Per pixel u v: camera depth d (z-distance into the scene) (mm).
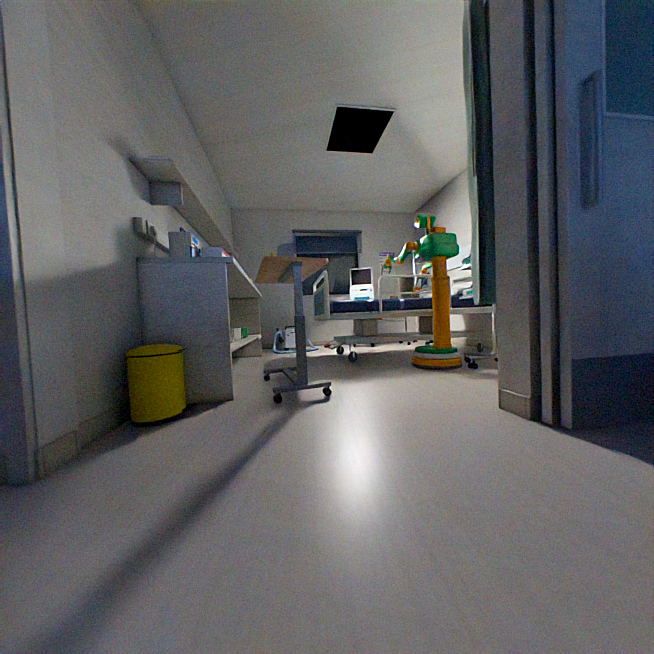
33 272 773
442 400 1299
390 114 2441
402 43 1828
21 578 453
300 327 1404
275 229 4415
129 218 1339
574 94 862
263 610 384
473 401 1263
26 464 731
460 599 386
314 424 1072
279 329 4430
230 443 935
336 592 405
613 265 905
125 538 529
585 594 385
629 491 596
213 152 2878
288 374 1738
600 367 905
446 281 2055
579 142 867
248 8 1584
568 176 867
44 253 812
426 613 370
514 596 387
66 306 884
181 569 456
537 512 547
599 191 832
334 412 1201
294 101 2265
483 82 1227
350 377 1920
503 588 399
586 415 901
